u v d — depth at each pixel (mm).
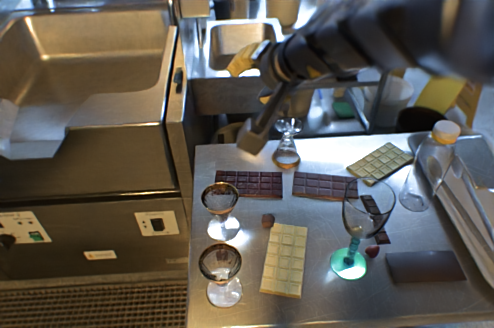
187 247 1391
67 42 1564
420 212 794
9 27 1417
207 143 1767
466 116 2387
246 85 1240
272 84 391
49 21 1498
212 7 1848
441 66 163
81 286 1638
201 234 770
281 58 353
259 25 1491
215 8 1668
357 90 2625
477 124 2329
